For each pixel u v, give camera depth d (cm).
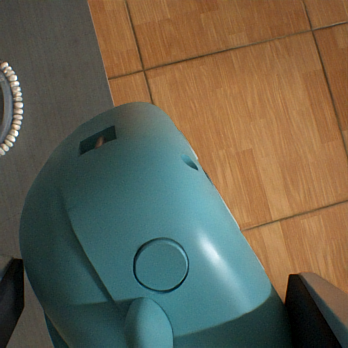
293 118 122.6
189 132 121.6
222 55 122.7
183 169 9.2
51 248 8.7
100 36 121.8
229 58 122.7
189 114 121.8
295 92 122.9
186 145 10.5
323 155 122.5
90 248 8.5
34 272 9.0
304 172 122.2
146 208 8.6
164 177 8.9
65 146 12.3
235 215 121.2
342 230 121.9
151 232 8.5
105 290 8.5
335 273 121.4
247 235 121.1
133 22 122.2
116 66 121.6
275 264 121.0
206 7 123.0
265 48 123.1
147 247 8.4
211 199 9.2
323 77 123.3
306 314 8.9
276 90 122.8
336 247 121.7
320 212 121.9
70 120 35.9
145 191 8.7
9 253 35.3
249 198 121.4
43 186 9.9
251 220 121.2
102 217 8.6
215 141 121.7
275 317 9.4
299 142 122.4
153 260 8.4
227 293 8.8
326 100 123.1
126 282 8.4
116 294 8.4
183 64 122.2
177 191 8.8
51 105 35.8
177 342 8.6
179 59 122.2
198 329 8.7
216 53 122.6
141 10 122.4
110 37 121.9
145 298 8.4
